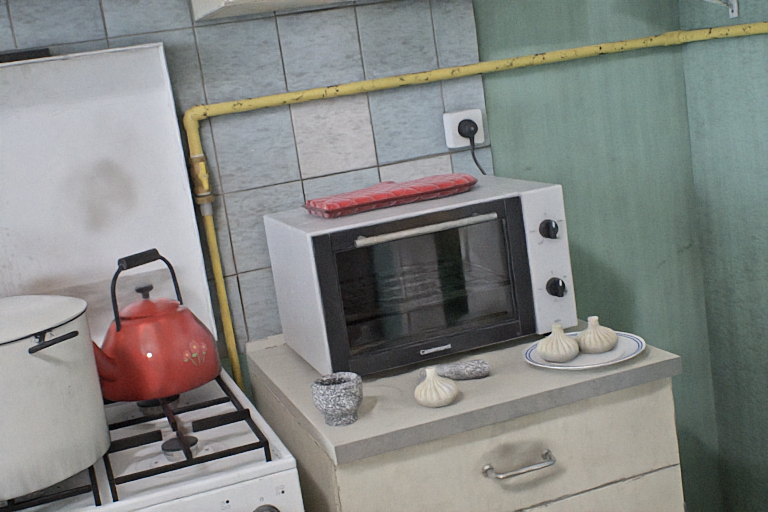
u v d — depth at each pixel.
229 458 1.485
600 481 1.604
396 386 1.648
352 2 1.962
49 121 1.808
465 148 2.073
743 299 2.183
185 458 1.493
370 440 1.442
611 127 2.184
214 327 1.892
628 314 2.256
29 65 1.789
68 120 1.818
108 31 1.829
